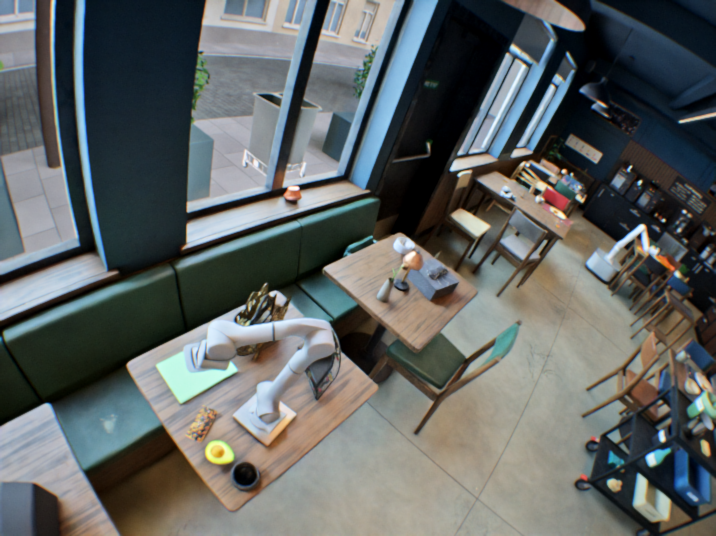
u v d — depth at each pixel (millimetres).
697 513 1378
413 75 1749
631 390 2209
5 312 831
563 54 3476
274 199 1802
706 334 4236
